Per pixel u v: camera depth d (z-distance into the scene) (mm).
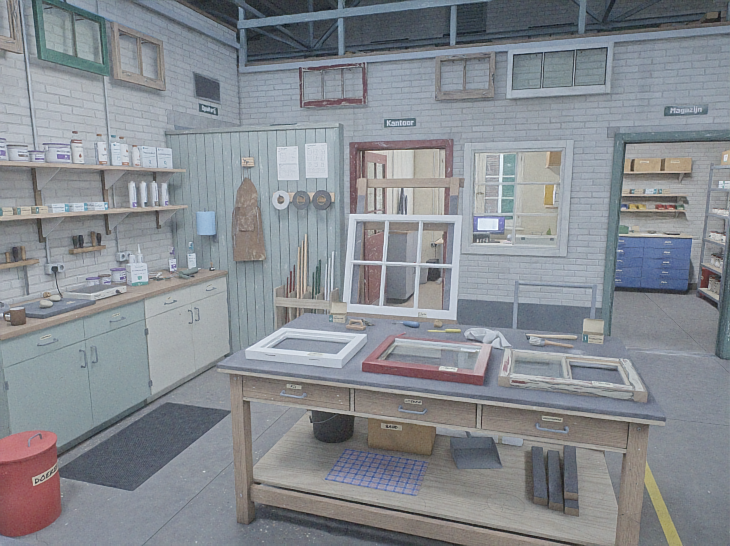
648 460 3208
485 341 2703
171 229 5153
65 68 3899
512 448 2926
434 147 5597
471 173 5515
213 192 4939
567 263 5369
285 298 4657
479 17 8708
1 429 2955
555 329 5514
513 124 5316
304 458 2830
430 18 8978
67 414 3292
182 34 5172
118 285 3914
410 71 5546
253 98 6160
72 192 4014
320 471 2700
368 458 2819
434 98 5515
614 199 5121
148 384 3997
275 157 4680
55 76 3821
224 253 5012
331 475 2655
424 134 5608
